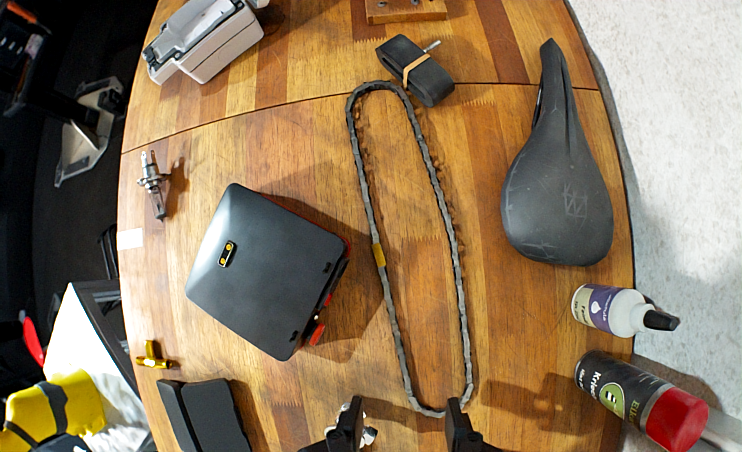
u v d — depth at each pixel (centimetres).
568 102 26.0
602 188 25.9
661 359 25.5
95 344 45.0
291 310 27.0
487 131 31.0
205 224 32.3
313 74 32.2
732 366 14.4
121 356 48.0
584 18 30.5
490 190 30.8
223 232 27.5
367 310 31.1
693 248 21.1
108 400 44.5
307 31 32.5
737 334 14.5
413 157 31.3
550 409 29.7
